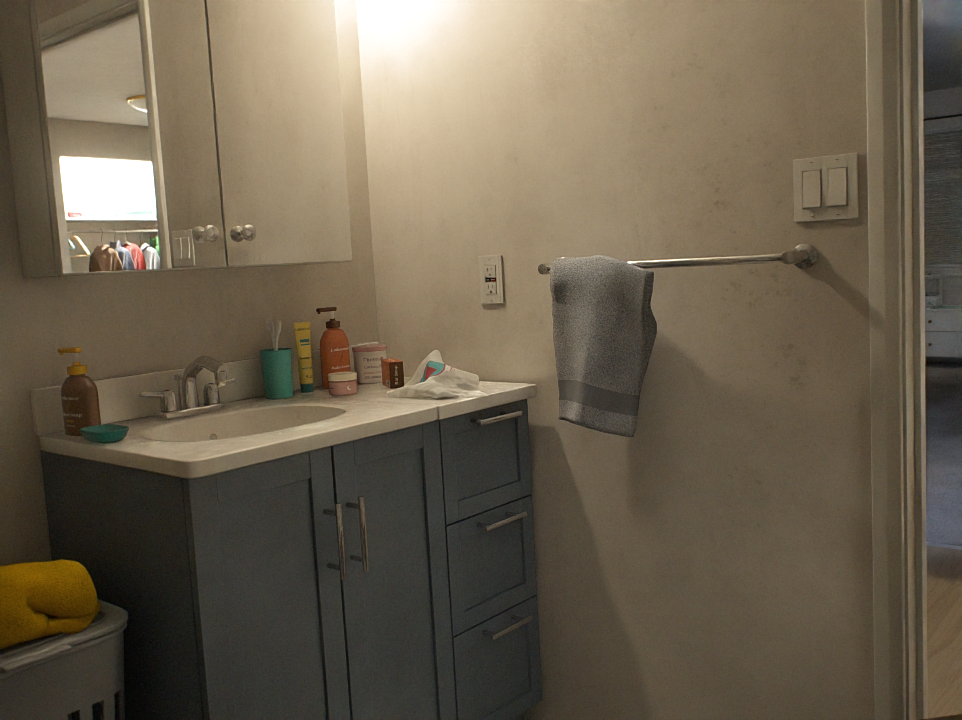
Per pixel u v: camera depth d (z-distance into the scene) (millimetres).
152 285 1980
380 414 1814
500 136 2146
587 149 2000
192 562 1497
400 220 2382
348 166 2389
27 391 1786
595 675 2145
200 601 1499
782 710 1856
